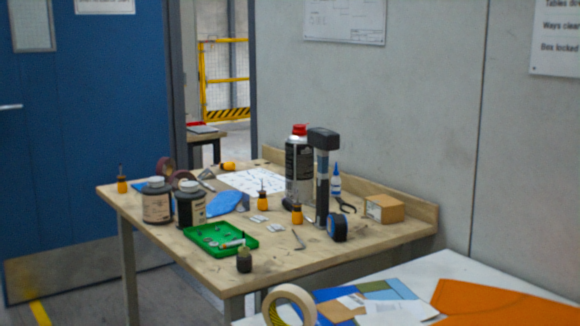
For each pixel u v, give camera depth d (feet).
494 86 4.720
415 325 4.063
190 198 5.208
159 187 5.440
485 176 4.923
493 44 4.671
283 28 7.117
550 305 4.307
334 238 5.007
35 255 9.678
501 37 4.601
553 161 4.382
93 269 10.308
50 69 9.231
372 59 5.875
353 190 6.310
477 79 4.849
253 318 4.174
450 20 4.993
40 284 9.823
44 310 9.538
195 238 4.972
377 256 6.256
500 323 4.064
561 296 4.490
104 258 10.384
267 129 7.776
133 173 10.380
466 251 5.215
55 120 9.431
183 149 11.029
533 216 4.593
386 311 4.242
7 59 8.850
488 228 4.975
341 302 4.371
